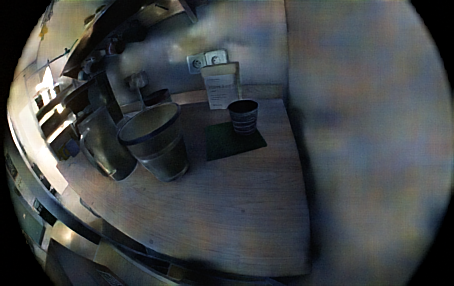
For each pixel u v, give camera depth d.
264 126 0.415
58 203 0.091
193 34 0.464
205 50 0.508
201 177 0.299
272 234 0.187
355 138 0.127
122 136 0.233
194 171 0.315
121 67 0.582
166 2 0.349
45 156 0.910
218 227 0.209
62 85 0.690
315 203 0.243
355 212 0.108
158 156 0.235
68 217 0.113
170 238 0.195
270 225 0.199
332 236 0.145
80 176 0.338
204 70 0.451
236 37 0.457
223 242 0.187
